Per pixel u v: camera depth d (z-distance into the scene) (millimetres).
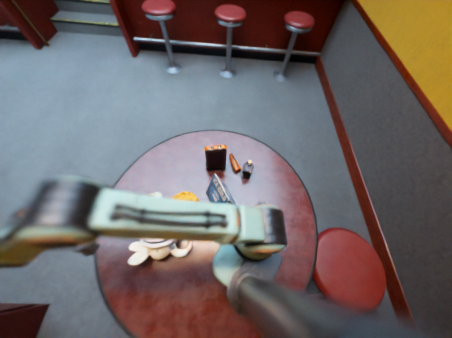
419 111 1314
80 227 182
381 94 1651
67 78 2438
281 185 720
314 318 89
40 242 173
